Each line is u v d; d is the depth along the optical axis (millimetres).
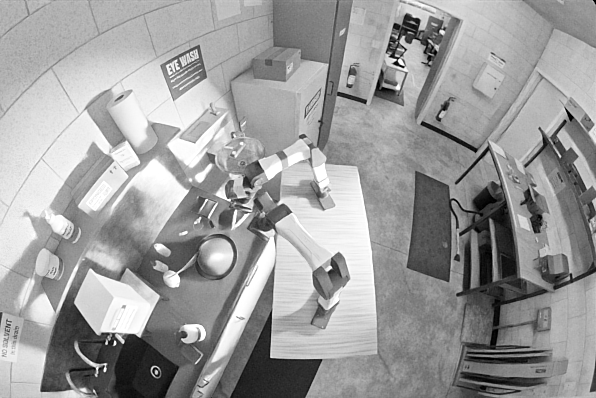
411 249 1918
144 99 625
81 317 506
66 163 395
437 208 2196
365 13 1980
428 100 2702
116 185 527
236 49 991
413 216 2126
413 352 1384
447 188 2375
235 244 969
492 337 1309
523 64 1230
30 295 264
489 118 2265
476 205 2236
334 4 906
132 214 767
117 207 671
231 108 1243
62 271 362
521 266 914
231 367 1323
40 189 311
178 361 663
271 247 1346
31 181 270
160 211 953
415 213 2147
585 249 496
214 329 764
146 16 410
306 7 981
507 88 1694
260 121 1305
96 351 569
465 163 2700
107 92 452
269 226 613
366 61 2640
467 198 2312
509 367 685
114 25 324
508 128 2070
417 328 1502
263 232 738
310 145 691
